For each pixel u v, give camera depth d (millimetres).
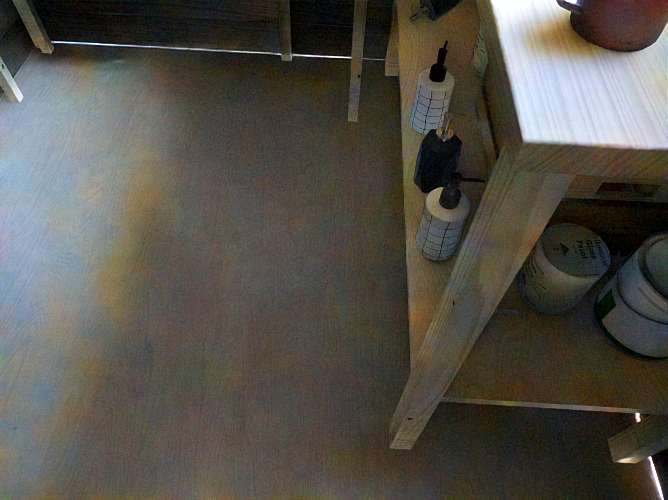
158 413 1071
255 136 1565
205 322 1196
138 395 1092
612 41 387
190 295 1237
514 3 429
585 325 863
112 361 1135
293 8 1665
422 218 880
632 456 997
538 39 399
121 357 1141
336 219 1386
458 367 687
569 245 809
